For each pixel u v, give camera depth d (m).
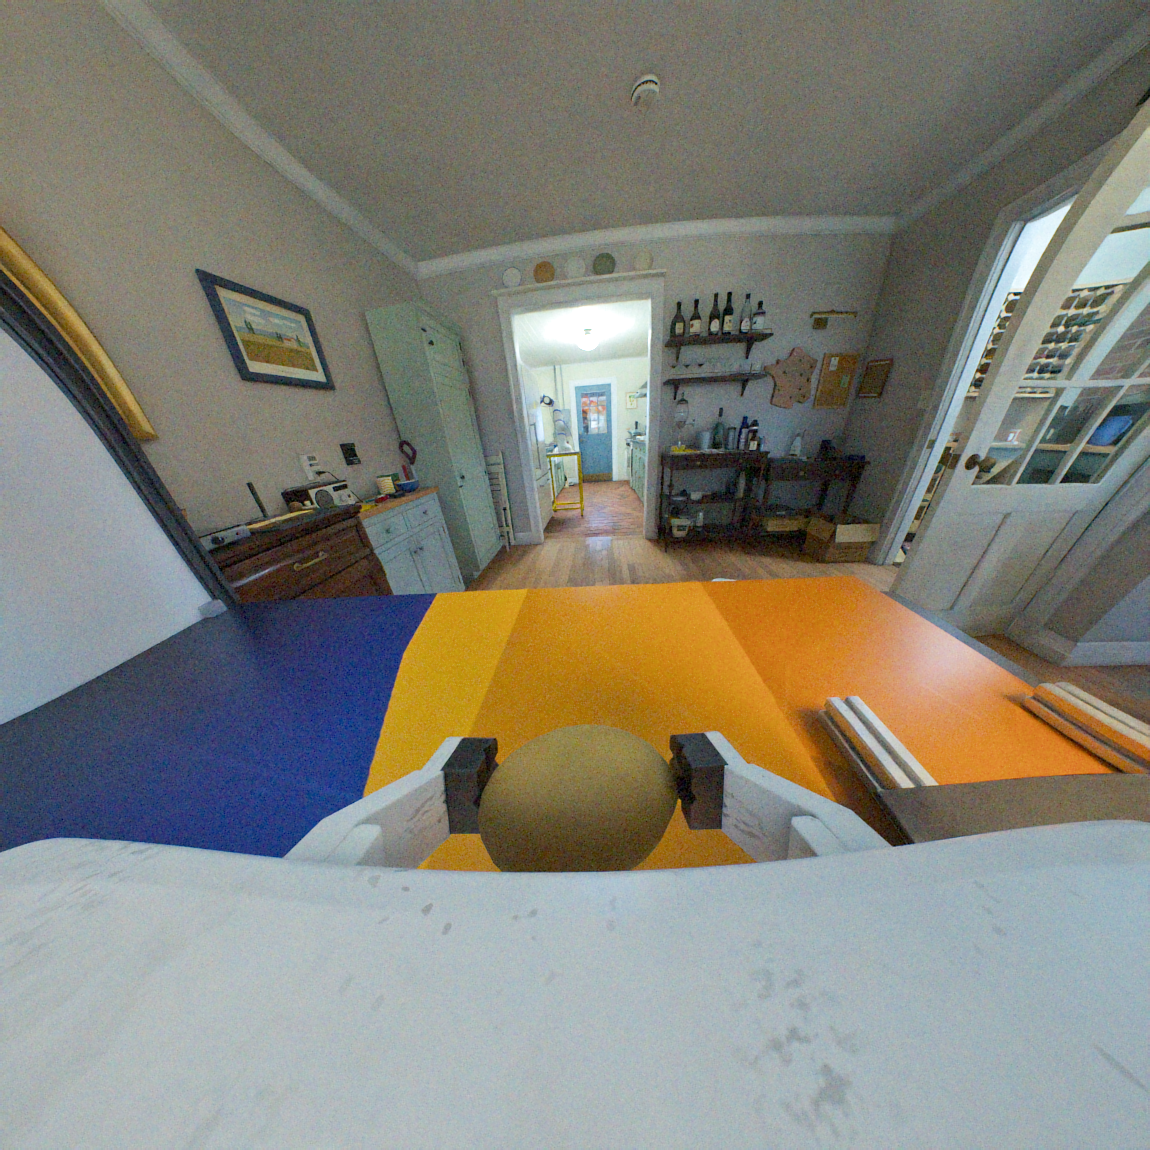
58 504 0.338
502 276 1.977
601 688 0.303
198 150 0.786
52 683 0.330
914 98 0.985
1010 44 0.893
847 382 2.145
